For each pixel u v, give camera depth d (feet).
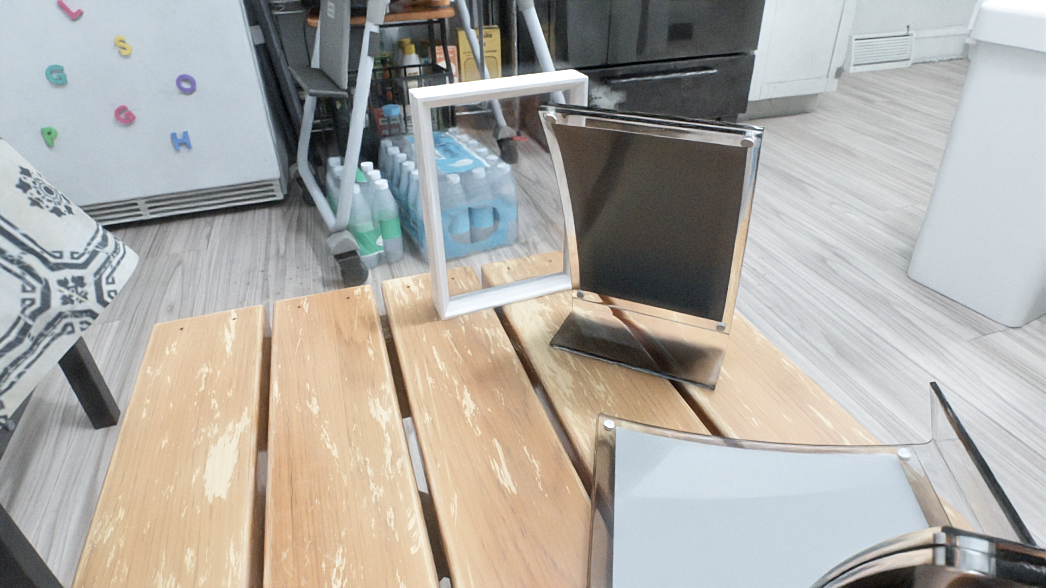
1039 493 2.859
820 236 5.093
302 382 1.309
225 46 4.796
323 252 5.028
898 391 3.485
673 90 6.749
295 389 1.291
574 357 1.366
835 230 5.179
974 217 3.948
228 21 4.716
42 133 4.689
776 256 4.824
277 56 5.227
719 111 7.077
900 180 6.062
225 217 5.639
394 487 1.069
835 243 4.986
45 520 2.845
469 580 0.919
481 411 1.225
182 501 1.050
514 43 6.808
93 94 4.670
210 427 1.201
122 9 4.457
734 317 1.483
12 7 4.238
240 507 1.038
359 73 3.960
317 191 4.953
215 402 1.261
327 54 4.579
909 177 6.123
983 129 3.742
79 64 4.542
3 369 0.565
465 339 1.428
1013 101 3.548
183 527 1.005
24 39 4.354
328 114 6.622
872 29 9.775
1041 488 2.883
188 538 0.987
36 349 0.583
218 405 1.254
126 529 1.002
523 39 6.916
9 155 0.584
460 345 1.409
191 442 1.167
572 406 1.234
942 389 3.489
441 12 5.380
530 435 1.168
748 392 1.257
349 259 4.394
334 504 1.040
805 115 7.909
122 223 5.582
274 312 1.540
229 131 5.123
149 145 4.980
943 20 10.135
